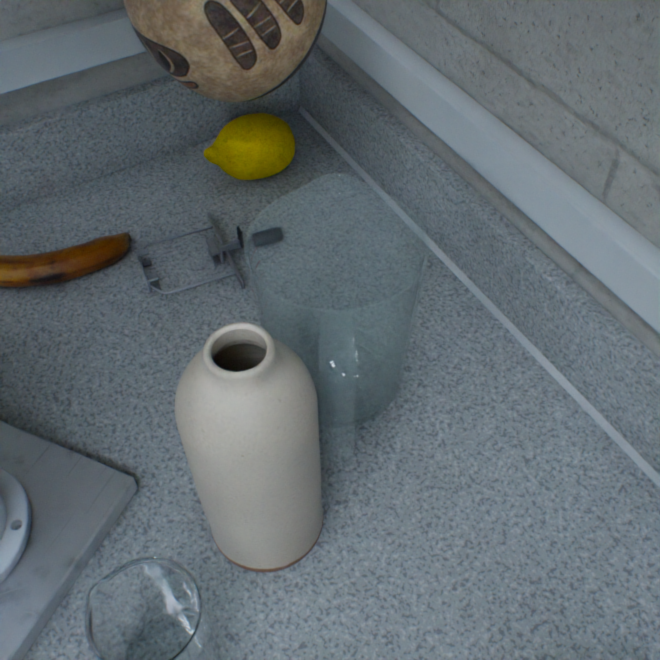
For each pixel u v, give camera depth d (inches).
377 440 25.46
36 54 29.14
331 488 24.33
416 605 21.88
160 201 33.50
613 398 24.77
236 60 21.47
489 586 22.21
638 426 24.20
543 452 25.07
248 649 21.16
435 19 26.34
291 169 34.81
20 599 21.43
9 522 22.53
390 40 28.67
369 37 28.77
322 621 21.63
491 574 22.44
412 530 23.37
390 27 29.07
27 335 28.63
